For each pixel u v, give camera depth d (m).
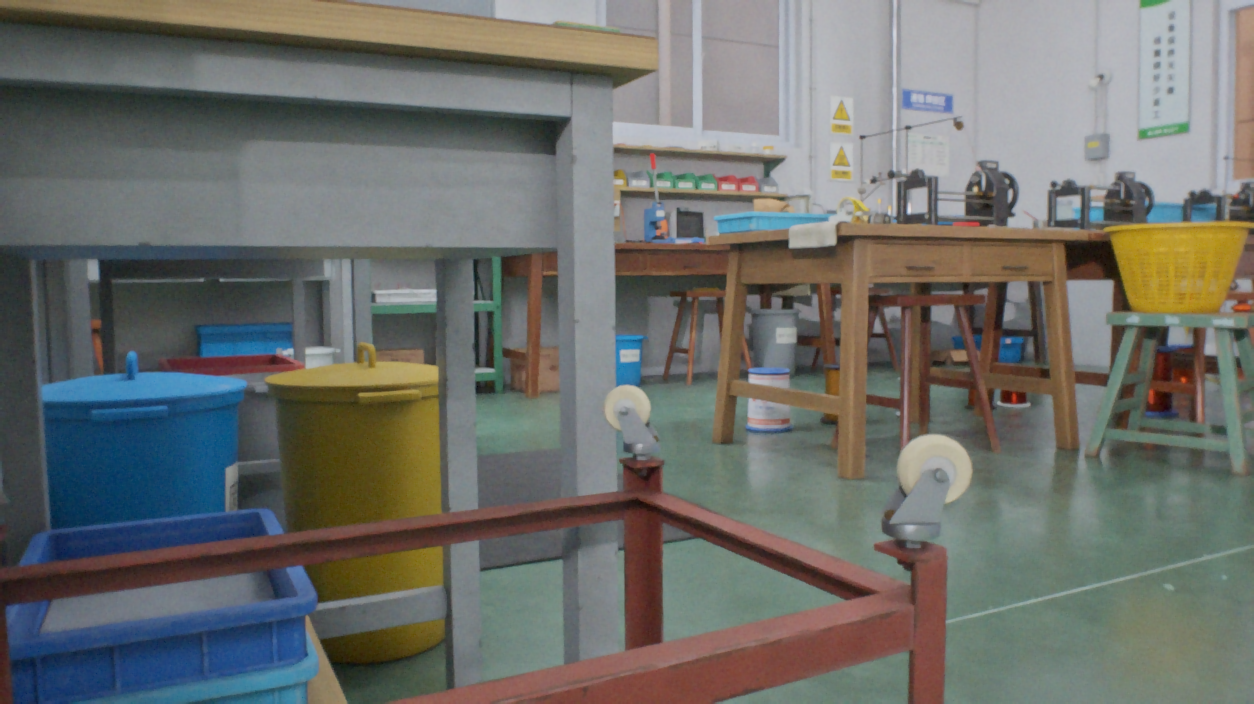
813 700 1.244
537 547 1.977
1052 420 3.695
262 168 0.747
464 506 1.220
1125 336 2.907
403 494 1.368
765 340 5.477
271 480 2.034
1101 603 1.595
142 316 4.466
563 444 0.852
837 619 0.478
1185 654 1.367
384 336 4.992
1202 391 3.128
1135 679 1.285
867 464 2.857
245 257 1.012
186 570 0.626
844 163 6.286
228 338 4.326
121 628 0.712
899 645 0.494
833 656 0.472
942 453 0.501
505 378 5.311
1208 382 4.966
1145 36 5.574
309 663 0.784
